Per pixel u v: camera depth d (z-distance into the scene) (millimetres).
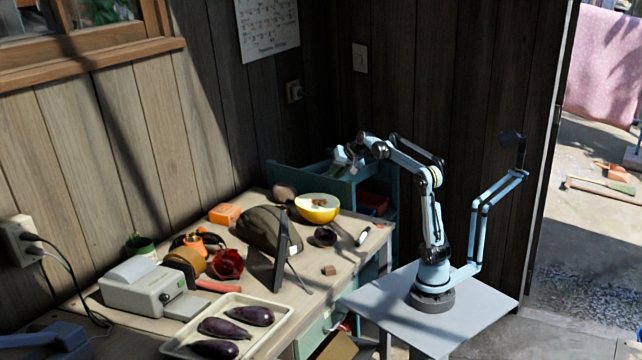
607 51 5071
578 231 4336
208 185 2115
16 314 1530
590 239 4276
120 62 1620
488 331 3187
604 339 3351
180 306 1686
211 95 2017
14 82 1362
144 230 1872
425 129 2811
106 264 1769
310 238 2148
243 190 2318
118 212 1765
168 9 1760
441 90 2695
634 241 4397
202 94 1974
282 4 2253
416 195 3018
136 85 1716
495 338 3153
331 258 2077
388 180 2829
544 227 4271
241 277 1891
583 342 3287
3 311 1494
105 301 1643
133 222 1828
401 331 1911
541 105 2672
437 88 2692
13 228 1430
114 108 1659
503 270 3208
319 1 2494
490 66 2605
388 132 2841
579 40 5058
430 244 1864
